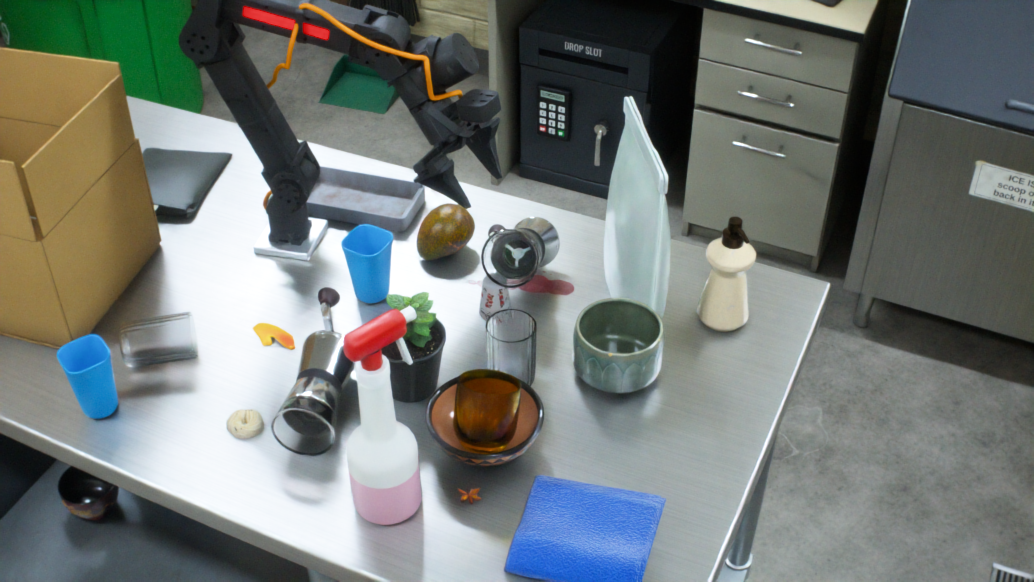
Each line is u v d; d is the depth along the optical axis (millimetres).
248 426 1516
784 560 2469
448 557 1376
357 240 1703
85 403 1508
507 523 1415
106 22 3288
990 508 2567
